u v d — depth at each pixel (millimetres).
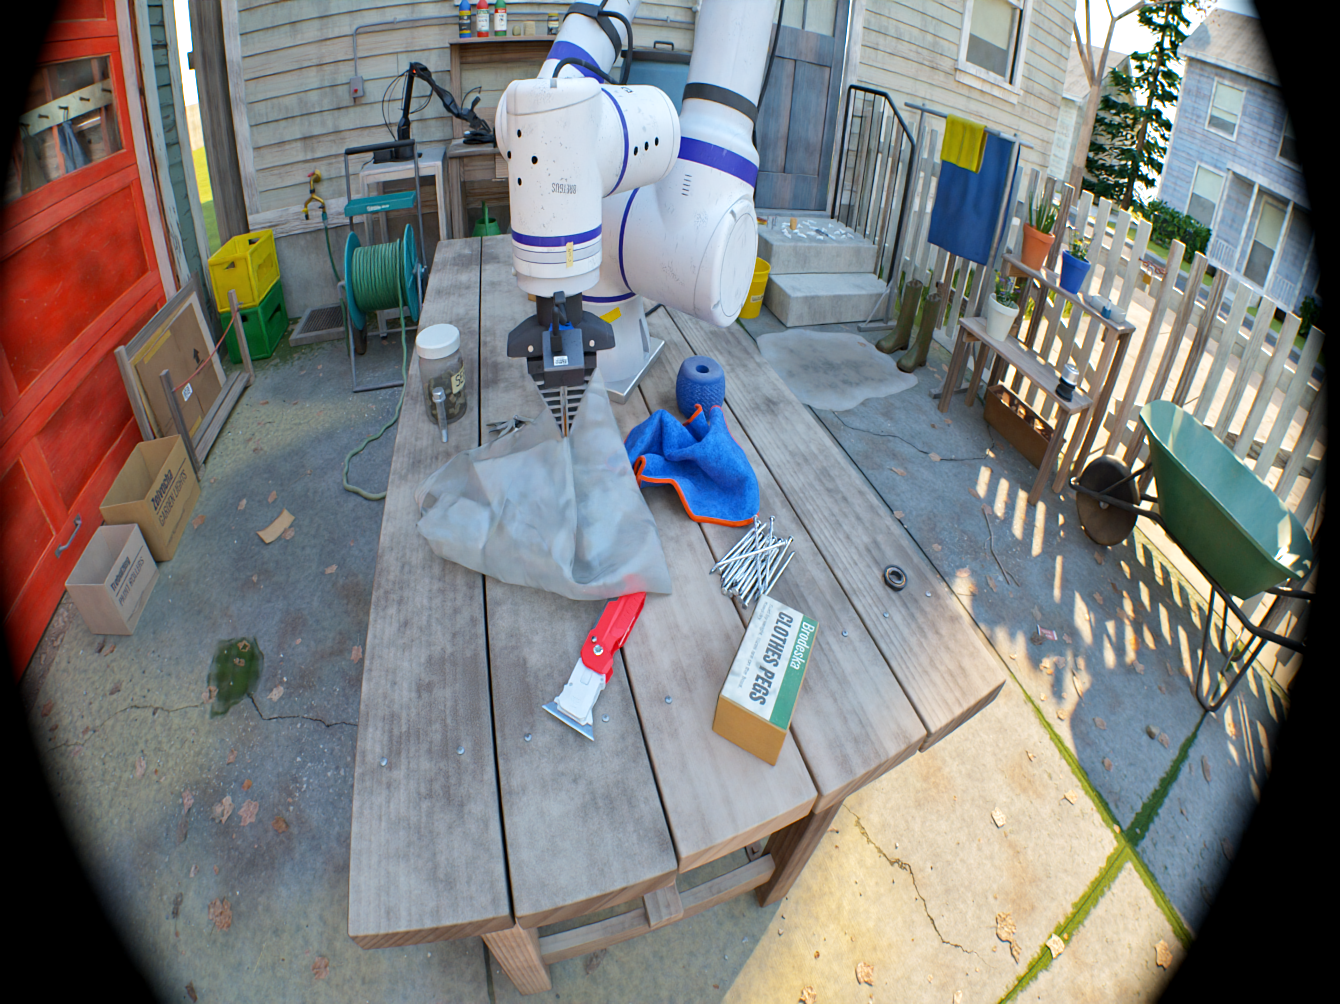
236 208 2556
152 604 1274
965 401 2694
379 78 2633
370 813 364
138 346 1555
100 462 1480
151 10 1586
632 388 897
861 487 749
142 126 1675
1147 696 1251
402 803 377
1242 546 1038
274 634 1327
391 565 575
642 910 815
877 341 3221
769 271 3194
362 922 297
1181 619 1478
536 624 540
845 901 960
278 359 2563
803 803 411
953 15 3589
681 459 713
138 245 1793
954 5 3547
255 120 2420
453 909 322
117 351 1404
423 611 534
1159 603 1557
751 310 3269
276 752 1064
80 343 1365
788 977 846
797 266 3430
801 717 475
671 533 659
